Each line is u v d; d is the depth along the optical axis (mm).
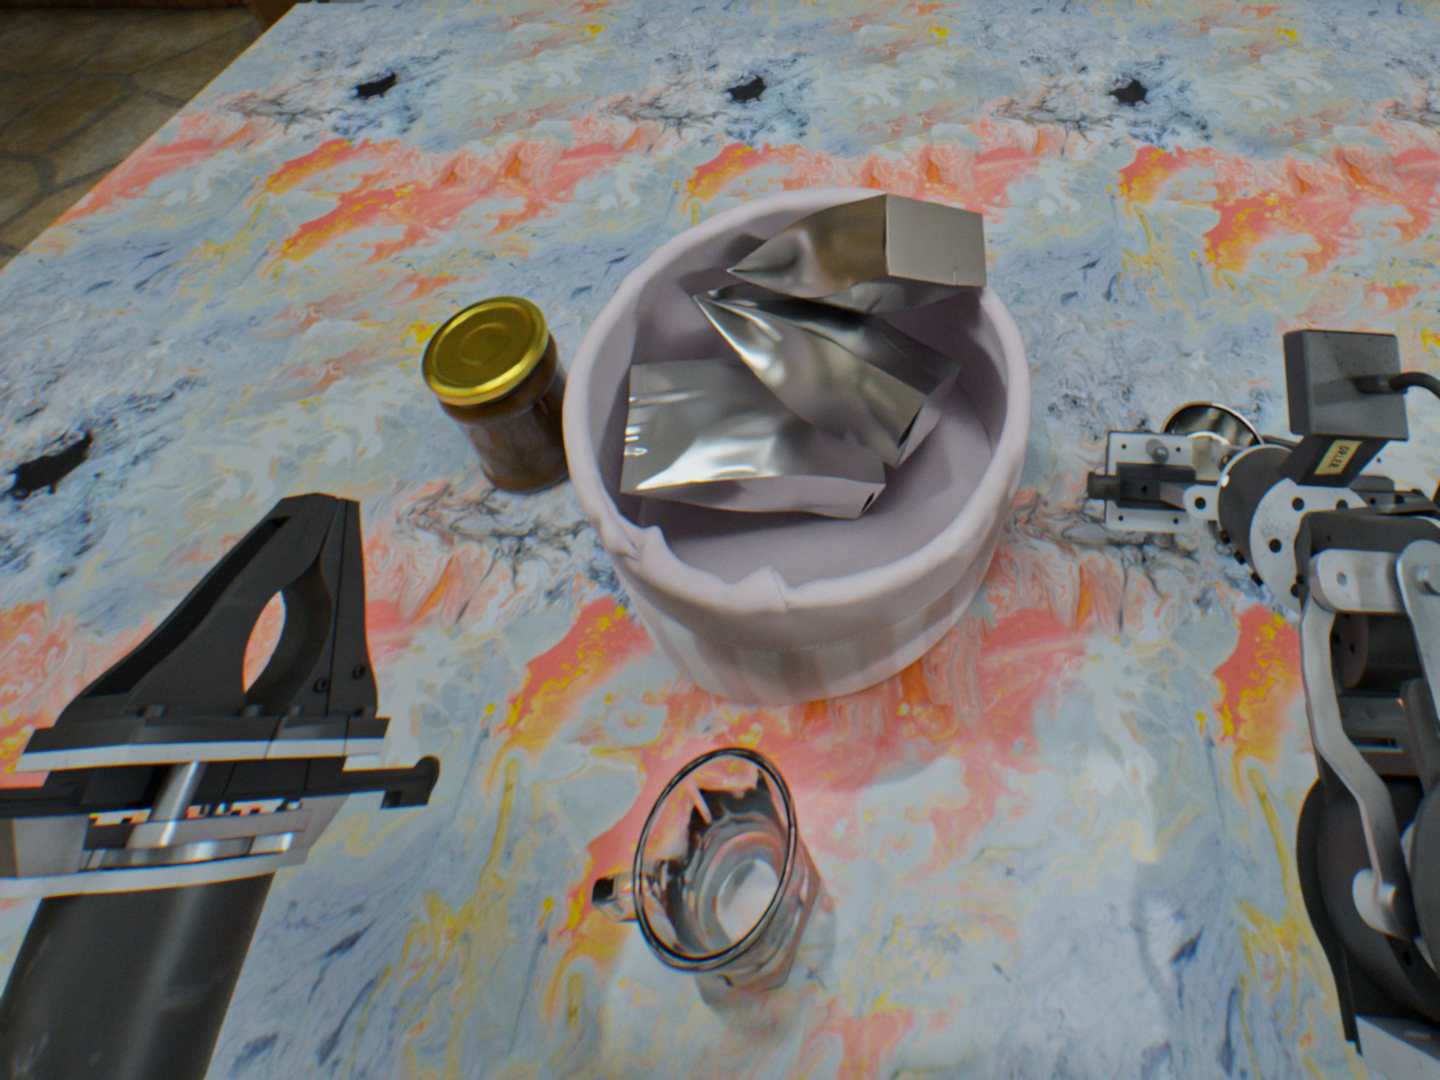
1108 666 490
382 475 577
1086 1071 375
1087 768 454
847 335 504
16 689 487
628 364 541
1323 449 356
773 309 518
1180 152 822
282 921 413
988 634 503
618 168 806
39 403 621
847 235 487
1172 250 729
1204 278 706
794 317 511
